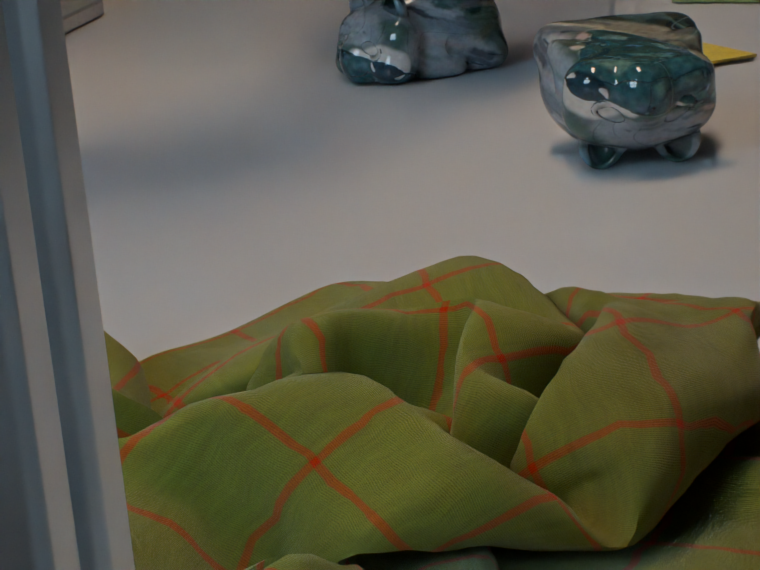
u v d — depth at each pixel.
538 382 0.374
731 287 0.503
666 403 0.352
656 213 0.582
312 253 0.572
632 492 0.342
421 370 0.381
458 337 0.382
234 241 0.593
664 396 0.354
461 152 0.687
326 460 0.330
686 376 0.359
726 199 0.591
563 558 0.347
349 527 0.323
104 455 0.167
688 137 0.642
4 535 0.153
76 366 0.162
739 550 0.345
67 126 0.160
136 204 0.653
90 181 0.694
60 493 0.156
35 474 0.152
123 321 0.521
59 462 0.156
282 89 0.840
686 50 0.628
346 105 0.792
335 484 0.328
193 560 0.329
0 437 0.151
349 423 0.334
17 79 0.155
